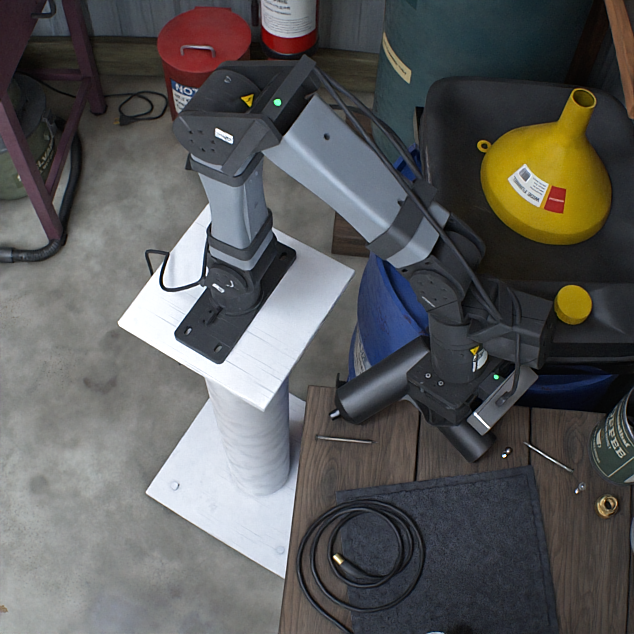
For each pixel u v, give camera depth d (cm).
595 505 96.4
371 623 90.4
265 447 149.2
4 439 187.8
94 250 210.6
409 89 160.5
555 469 99.0
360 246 205.8
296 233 213.4
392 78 164.2
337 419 101.7
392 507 96.0
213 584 174.6
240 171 76.4
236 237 87.1
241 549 177.0
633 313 98.5
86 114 230.7
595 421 101.8
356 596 91.8
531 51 139.4
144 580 174.5
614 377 113.1
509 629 89.9
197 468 184.9
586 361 102.0
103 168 222.1
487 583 92.4
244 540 177.9
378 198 71.6
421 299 78.0
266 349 105.3
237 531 178.7
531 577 92.7
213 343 104.5
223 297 102.5
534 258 103.5
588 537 95.1
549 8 129.2
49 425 189.7
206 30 197.7
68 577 174.0
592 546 94.6
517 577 92.7
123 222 214.4
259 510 180.9
